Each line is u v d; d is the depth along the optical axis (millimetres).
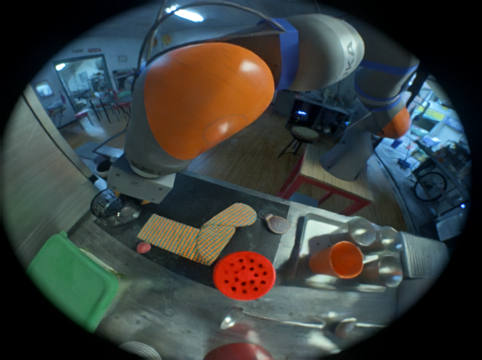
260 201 341
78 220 242
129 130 133
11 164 87
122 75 3263
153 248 233
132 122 123
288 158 1892
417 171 1729
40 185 141
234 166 1666
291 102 2748
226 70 78
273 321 149
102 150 451
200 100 93
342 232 228
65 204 197
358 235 241
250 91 99
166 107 99
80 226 233
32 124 100
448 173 985
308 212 327
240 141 2110
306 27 76
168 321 137
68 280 100
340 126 2229
